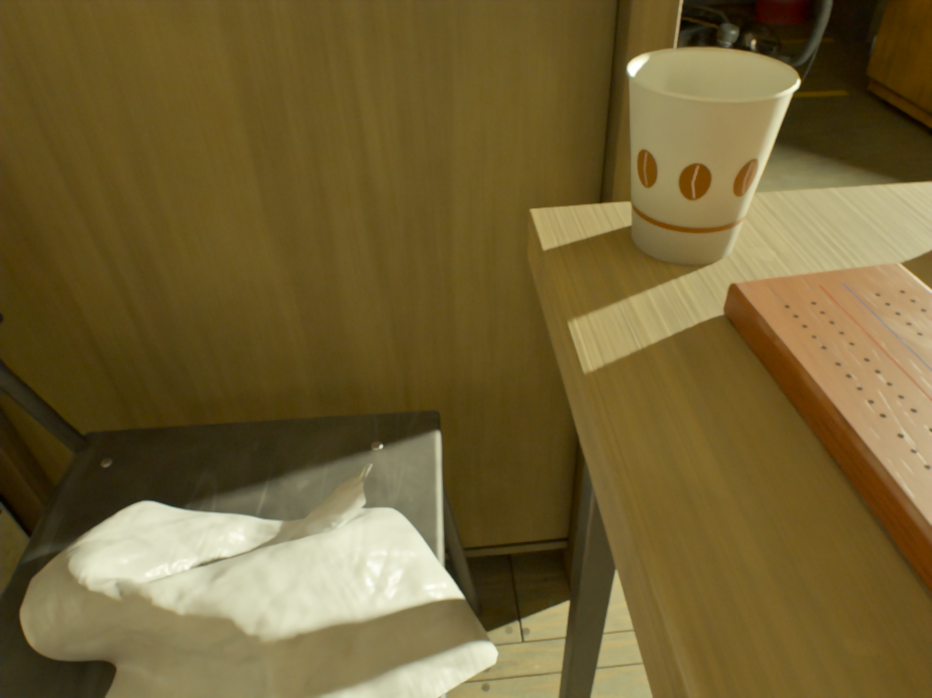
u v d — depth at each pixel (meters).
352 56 0.528
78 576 0.458
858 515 0.225
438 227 0.635
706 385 0.278
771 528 0.223
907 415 0.235
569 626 0.637
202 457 0.663
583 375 0.287
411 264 0.659
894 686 0.181
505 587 1.037
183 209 0.600
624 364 0.291
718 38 2.020
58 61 0.508
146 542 0.524
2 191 0.572
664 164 0.314
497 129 0.578
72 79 0.518
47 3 0.481
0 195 0.574
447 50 0.531
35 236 0.603
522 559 1.074
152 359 0.708
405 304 0.690
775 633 0.195
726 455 0.249
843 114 2.474
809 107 2.538
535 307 0.706
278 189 0.596
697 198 0.318
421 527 0.588
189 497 0.624
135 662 0.492
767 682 0.184
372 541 0.525
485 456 0.852
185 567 0.528
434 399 0.780
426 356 0.737
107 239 0.612
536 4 0.514
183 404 0.753
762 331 0.280
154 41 0.507
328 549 0.500
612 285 0.337
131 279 0.642
